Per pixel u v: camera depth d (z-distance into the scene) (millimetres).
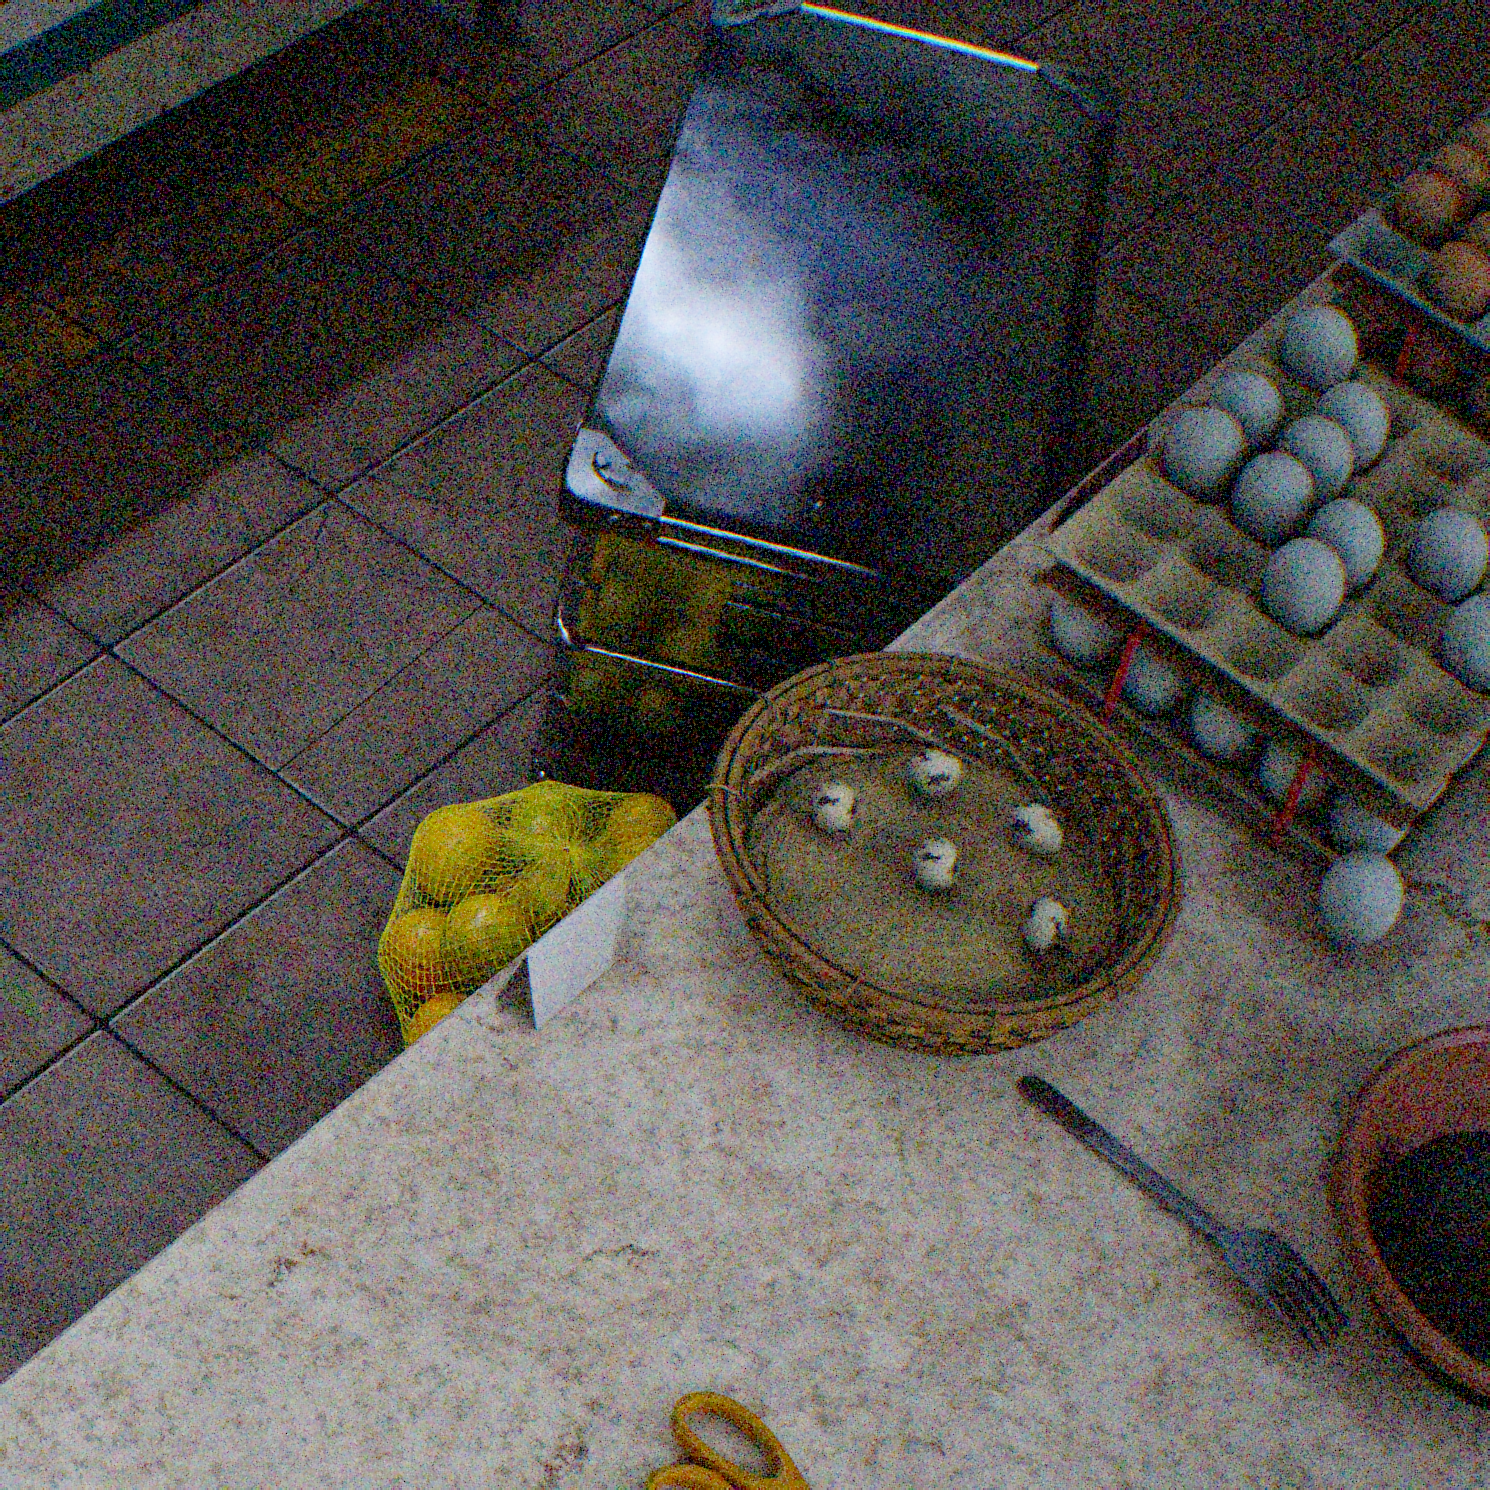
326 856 2731
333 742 2813
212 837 2743
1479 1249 1474
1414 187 1761
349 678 2861
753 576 2513
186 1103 2571
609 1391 1451
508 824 2757
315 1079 2587
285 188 3301
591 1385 1453
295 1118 2563
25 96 2946
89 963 2657
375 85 3424
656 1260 1495
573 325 3173
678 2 3549
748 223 2727
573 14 3525
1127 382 3150
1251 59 3543
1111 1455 1429
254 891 2706
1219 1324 1473
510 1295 1483
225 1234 1502
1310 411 1754
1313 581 1610
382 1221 1508
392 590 2931
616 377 2591
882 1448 1433
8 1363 2420
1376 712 1599
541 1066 1565
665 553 2526
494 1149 1534
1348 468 1682
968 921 1581
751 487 2512
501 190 3310
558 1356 1463
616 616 2596
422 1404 1447
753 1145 1537
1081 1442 1434
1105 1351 1464
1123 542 1681
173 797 2770
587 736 2713
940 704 1653
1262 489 1657
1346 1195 1437
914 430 2562
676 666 2612
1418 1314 1396
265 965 2658
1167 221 3328
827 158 2793
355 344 3146
